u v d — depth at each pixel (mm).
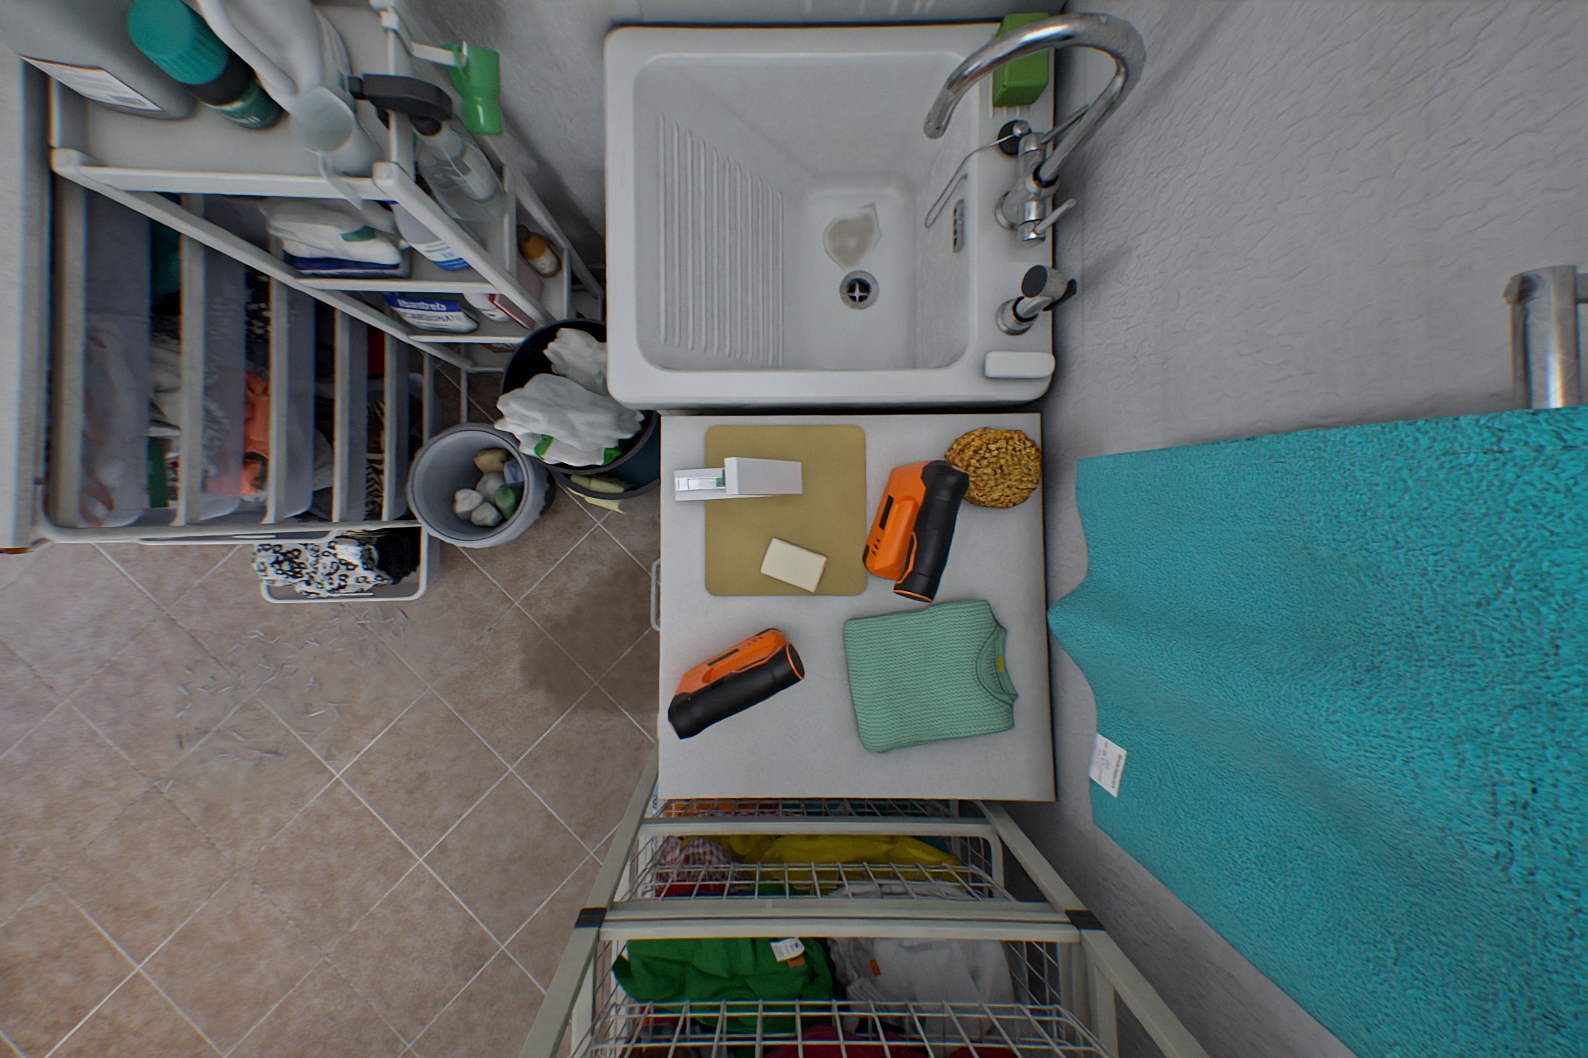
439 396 1779
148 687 1744
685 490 868
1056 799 901
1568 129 354
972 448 857
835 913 678
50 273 882
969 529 908
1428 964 347
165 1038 1708
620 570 1760
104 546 1759
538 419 1134
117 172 759
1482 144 392
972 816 1245
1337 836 403
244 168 790
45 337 762
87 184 783
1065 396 855
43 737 1738
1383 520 352
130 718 1740
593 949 639
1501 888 310
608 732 1741
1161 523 528
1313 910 409
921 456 913
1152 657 496
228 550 1759
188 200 963
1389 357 440
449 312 1335
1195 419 614
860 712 873
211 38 692
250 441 1153
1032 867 766
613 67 894
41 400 757
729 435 908
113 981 1714
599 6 876
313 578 1551
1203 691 451
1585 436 283
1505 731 302
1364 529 362
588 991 660
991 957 773
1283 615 433
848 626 872
